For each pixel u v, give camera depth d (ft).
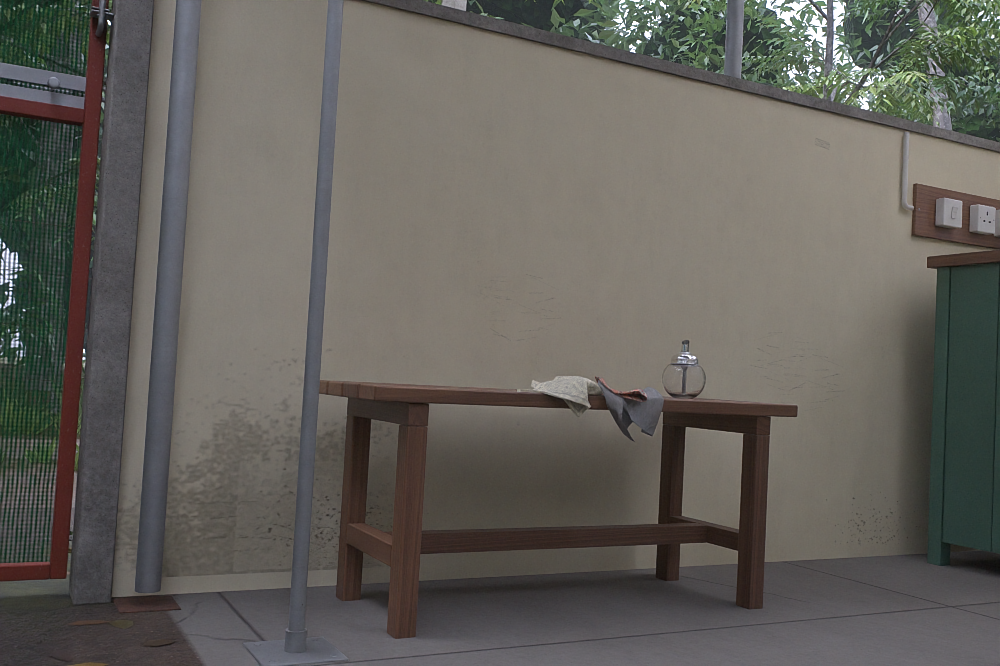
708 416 7.512
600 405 6.371
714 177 8.733
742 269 8.869
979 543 8.909
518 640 5.828
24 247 6.314
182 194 6.265
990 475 8.859
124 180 6.259
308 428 5.351
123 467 6.384
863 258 9.594
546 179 7.918
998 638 6.519
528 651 5.605
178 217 6.245
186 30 6.286
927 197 9.972
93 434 6.151
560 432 7.943
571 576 7.814
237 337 6.741
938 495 9.311
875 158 9.693
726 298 8.776
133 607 6.077
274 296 6.865
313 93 7.020
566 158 8.010
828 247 9.375
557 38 7.949
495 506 7.655
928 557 9.361
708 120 8.711
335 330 7.069
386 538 6.089
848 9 105.330
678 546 7.892
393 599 5.782
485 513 7.613
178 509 6.541
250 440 6.772
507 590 7.176
